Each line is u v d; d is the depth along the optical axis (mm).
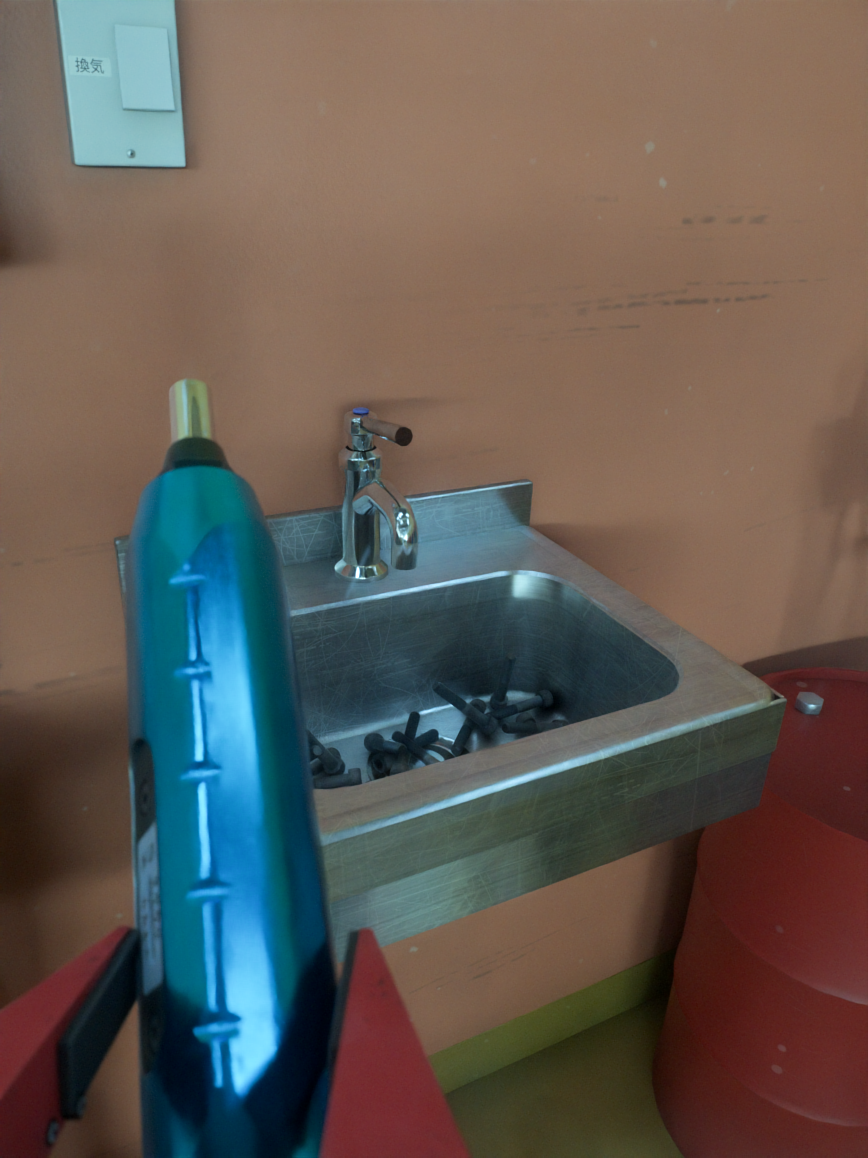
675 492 990
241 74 630
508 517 884
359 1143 98
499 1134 1200
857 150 917
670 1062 1199
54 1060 120
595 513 948
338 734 767
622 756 564
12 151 586
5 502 672
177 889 140
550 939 1217
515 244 782
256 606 174
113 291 648
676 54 780
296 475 773
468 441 840
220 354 702
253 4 616
